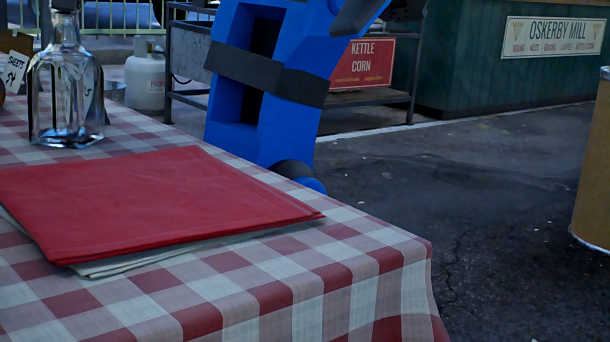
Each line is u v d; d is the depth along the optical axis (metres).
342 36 0.382
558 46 5.178
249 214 0.483
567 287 2.148
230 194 0.522
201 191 0.523
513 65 4.853
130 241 0.420
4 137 0.653
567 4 5.128
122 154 0.629
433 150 3.730
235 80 0.825
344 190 2.922
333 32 0.383
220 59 0.844
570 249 2.466
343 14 0.389
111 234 0.429
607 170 2.398
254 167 0.622
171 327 0.343
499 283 2.137
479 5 4.395
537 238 2.547
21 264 0.396
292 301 0.394
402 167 3.348
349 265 0.431
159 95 3.940
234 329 0.369
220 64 0.843
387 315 0.457
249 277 0.403
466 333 1.816
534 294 2.080
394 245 0.469
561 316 1.954
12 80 0.863
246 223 0.464
